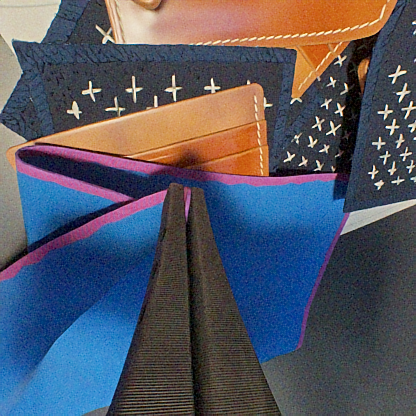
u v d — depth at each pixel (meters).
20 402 0.148
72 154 0.094
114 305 0.146
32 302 0.095
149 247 0.085
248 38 0.091
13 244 0.121
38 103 0.088
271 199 0.124
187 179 0.107
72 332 0.149
